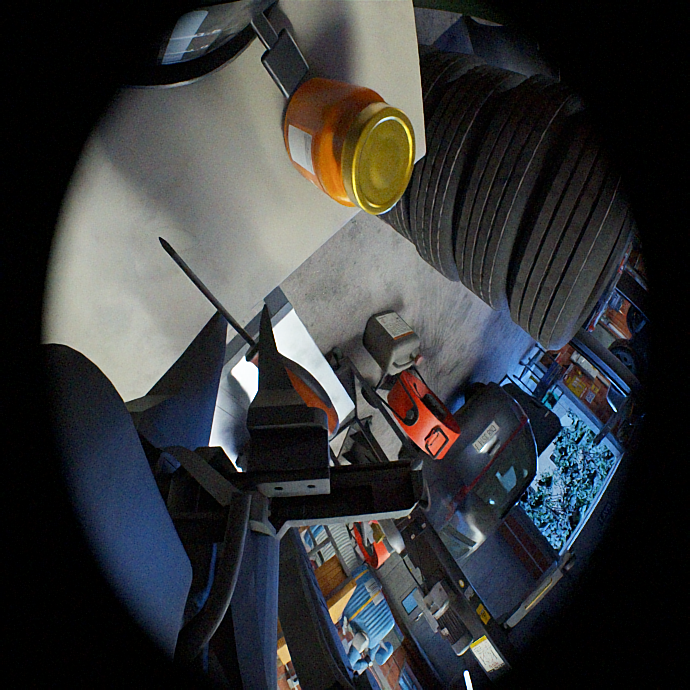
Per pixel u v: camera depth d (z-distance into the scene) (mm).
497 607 6473
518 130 642
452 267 1021
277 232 277
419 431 2083
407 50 253
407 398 2158
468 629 1767
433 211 891
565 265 601
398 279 1940
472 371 4281
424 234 976
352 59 230
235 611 66
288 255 297
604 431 3181
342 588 1394
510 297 807
